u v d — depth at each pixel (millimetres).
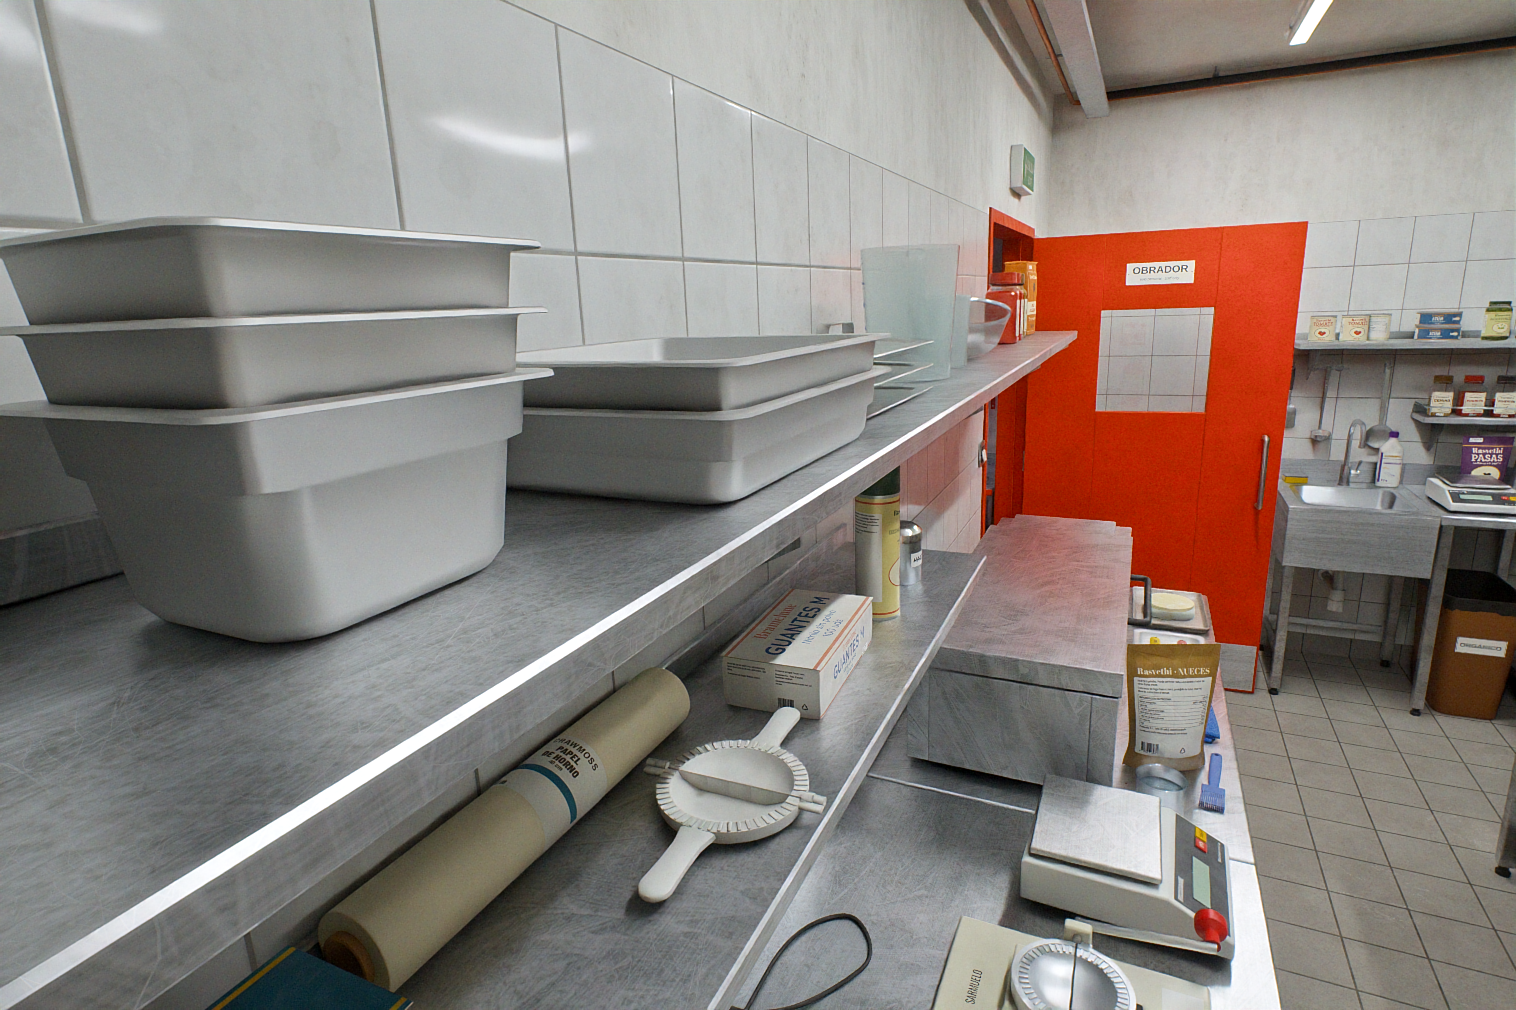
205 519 298
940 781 1622
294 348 290
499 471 393
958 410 950
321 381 301
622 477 527
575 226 756
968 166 2300
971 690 1592
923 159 1856
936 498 2212
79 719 269
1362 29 3126
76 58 401
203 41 453
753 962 576
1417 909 2373
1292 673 3830
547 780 671
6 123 378
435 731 256
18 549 383
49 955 168
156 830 208
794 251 1222
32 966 165
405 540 346
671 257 910
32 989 163
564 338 752
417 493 348
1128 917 1208
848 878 1361
